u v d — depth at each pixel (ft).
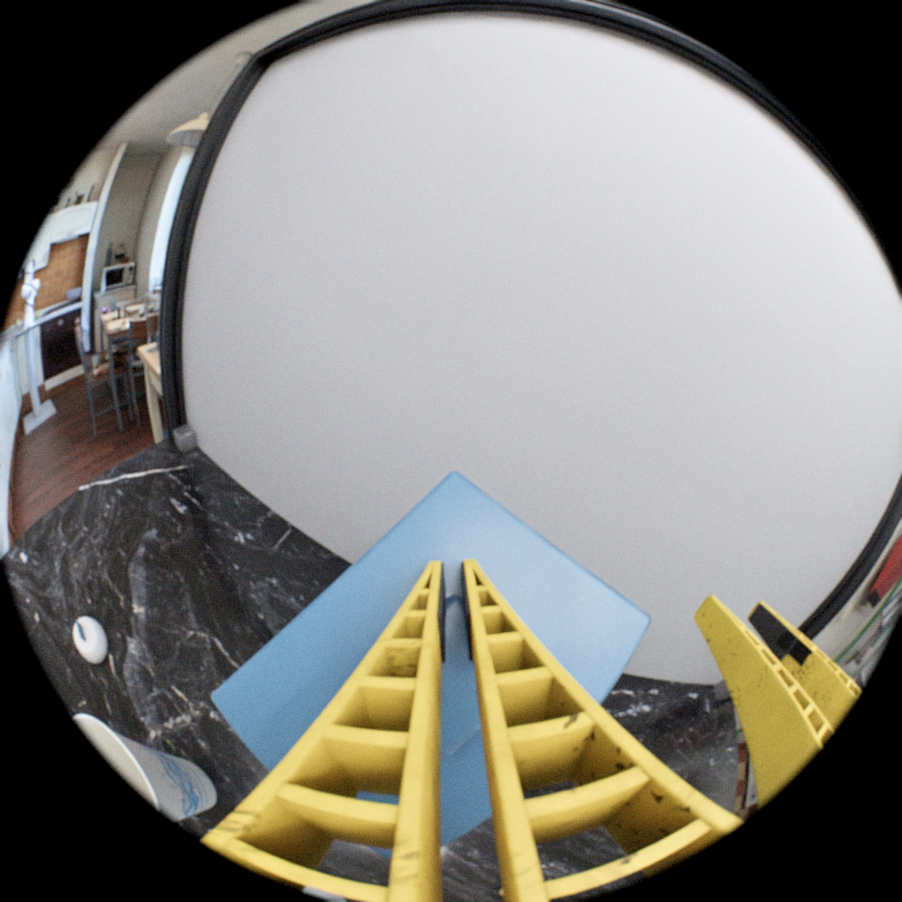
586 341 0.647
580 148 0.436
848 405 0.347
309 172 0.628
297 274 0.795
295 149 0.590
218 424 1.249
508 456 0.827
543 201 0.535
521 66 0.319
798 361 0.425
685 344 0.563
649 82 0.219
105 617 0.407
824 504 0.484
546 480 0.819
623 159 0.414
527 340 0.691
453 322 0.727
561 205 0.527
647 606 0.883
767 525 0.617
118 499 0.835
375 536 1.134
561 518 0.851
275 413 1.057
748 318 0.464
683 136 0.300
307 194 0.666
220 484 1.304
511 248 0.610
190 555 0.905
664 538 0.767
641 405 0.659
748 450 0.582
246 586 0.945
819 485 0.484
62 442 2.382
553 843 0.289
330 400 0.942
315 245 0.738
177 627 0.630
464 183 0.563
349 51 0.315
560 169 0.482
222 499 1.235
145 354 2.276
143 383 5.582
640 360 0.620
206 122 1.343
